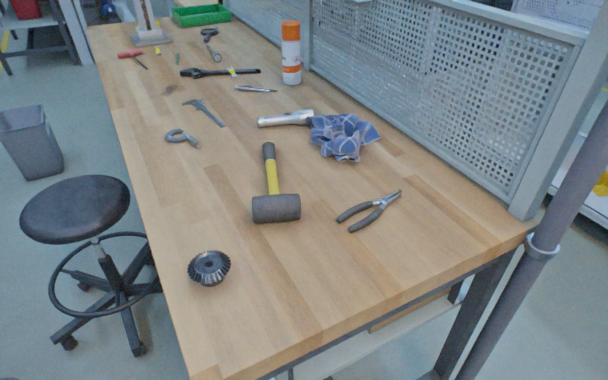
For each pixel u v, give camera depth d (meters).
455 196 0.875
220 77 1.401
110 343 1.550
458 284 0.972
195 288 0.670
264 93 1.297
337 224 0.800
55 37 4.601
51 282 1.464
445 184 0.910
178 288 0.669
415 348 1.546
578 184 0.668
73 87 3.484
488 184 0.866
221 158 0.988
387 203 0.838
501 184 0.847
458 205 0.851
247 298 0.655
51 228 1.184
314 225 0.797
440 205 0.850
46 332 1.585
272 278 0.688
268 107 1.216
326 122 1.109
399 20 0.973
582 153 0.646
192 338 0.596
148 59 1.538
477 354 1.051
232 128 1.110
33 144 2.268
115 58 1.544
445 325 1.629
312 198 0.865
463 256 0.733
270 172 0.891
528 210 0.787
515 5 1.959
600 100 3.363
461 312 1.027
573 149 2.355
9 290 1.747
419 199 0.866
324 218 0.814
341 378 1.449
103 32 1.810
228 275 0.693
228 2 2.060
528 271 0.818
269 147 0.980
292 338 0.598
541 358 1.518
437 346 1.554
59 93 3.382
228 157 0.992
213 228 0.787
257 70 1.446
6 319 1.631
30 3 3.620
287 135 1.081
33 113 2.430
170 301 0.648
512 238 0.779
